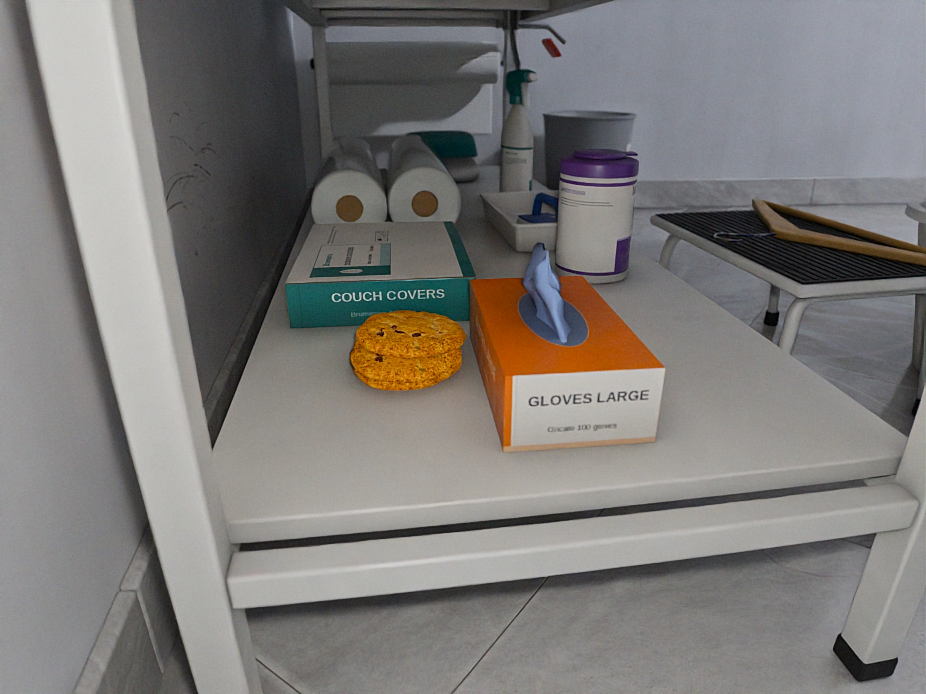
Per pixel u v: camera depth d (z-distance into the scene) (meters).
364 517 0.401
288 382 0.560
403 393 0.542
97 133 0.261
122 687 0.427
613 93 2.057
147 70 0.600
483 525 0.687
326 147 1.689
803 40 2.077
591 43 1.985
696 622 0.562
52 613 0.374
